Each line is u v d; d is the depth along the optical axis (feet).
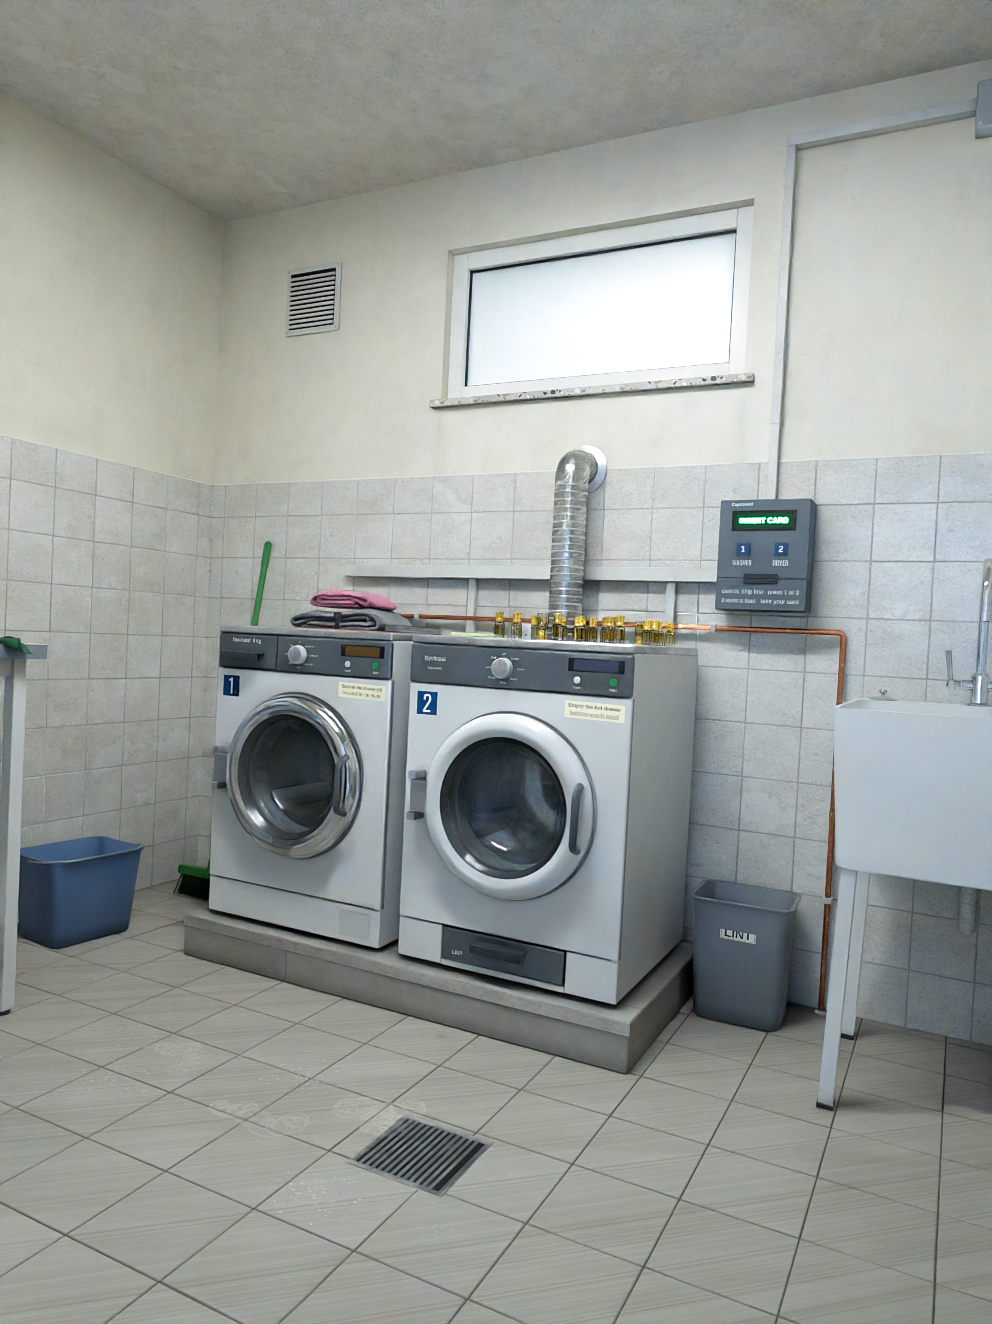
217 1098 6.163
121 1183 5.181
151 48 8.066
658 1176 5.513
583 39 7.657
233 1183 5.232
